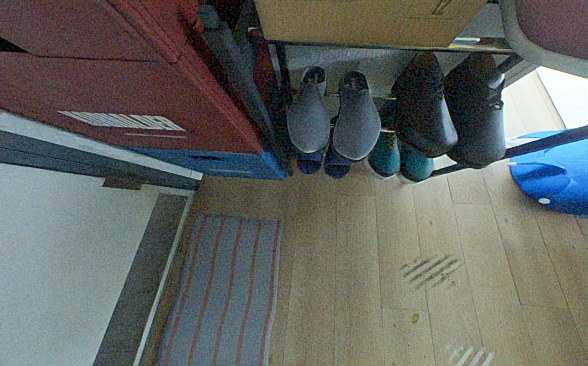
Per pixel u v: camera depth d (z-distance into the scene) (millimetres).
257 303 510
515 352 475
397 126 324
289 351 477
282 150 382
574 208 536
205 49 149
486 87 269
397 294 523
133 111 194
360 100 265
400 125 313
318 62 369
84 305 337
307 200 624
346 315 505
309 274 542
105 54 117
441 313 506
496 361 468
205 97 158
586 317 501
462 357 471
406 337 487
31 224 265
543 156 570
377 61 356
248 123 257
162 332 493
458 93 308
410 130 289
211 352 473
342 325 497
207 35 122
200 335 486
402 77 340
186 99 163
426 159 423
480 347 479
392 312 507
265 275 535
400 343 482
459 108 303
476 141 267
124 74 135
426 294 523
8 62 131
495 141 260
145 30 98
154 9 101
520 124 735
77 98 174
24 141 248
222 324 495
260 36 166
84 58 123
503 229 587
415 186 641
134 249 427
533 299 517
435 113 269
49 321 292
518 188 637
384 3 122
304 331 493
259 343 478
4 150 232
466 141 274
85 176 324
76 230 317
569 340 483
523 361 468
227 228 585
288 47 339
